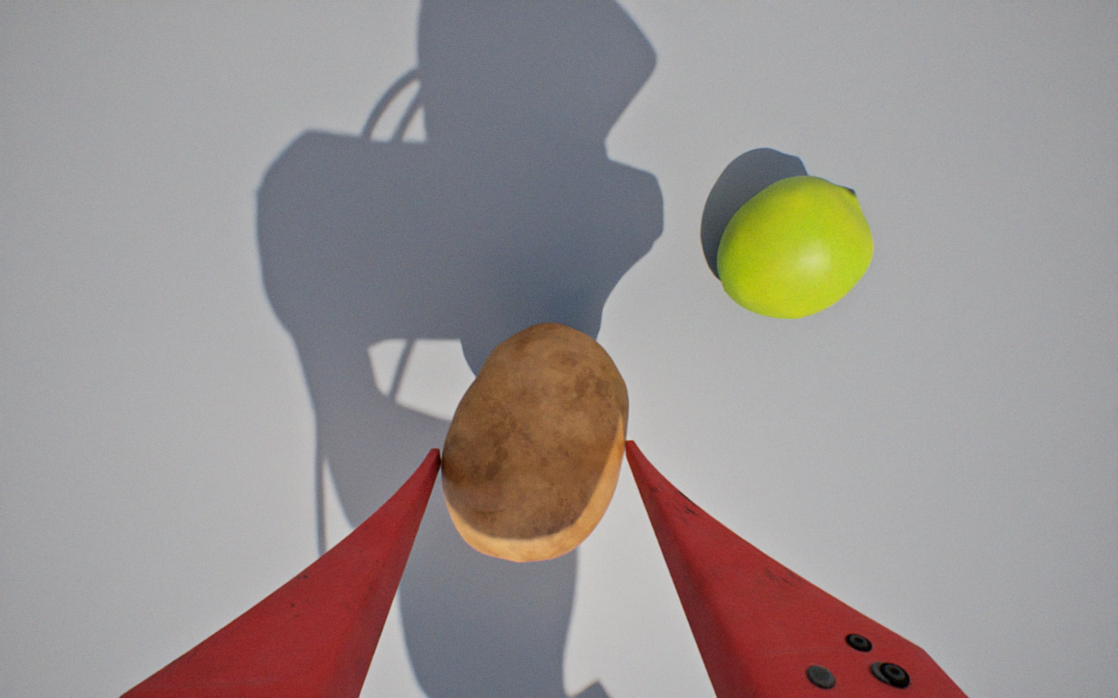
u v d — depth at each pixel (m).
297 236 0.273
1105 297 0.310
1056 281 0.306
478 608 0.312
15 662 0.297
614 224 0.283
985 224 0.298
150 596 0.297
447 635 0.313
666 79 0.274
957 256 0.300
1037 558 0.334
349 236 0.275
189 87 0.259
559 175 0.278
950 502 0.323
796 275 0.232
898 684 0.087
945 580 0.331
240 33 0.257
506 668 0.319
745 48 0.274
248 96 0.261
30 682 0.300
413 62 0.264
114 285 0.271
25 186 0.261
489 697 0.322
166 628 0.301
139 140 0.261
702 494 0.311
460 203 0.276
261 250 0.273
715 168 0.283
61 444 0.281
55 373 0.275
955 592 0.333
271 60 0.260
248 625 0.107
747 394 0.303
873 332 0.303
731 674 0.098
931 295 0.302
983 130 0.290
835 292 0.237
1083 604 0.341
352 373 0.286
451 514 0.198
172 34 0.255
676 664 0.327
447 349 0.287
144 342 0.276
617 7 0.267
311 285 0.277
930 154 0.290
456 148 0.272
